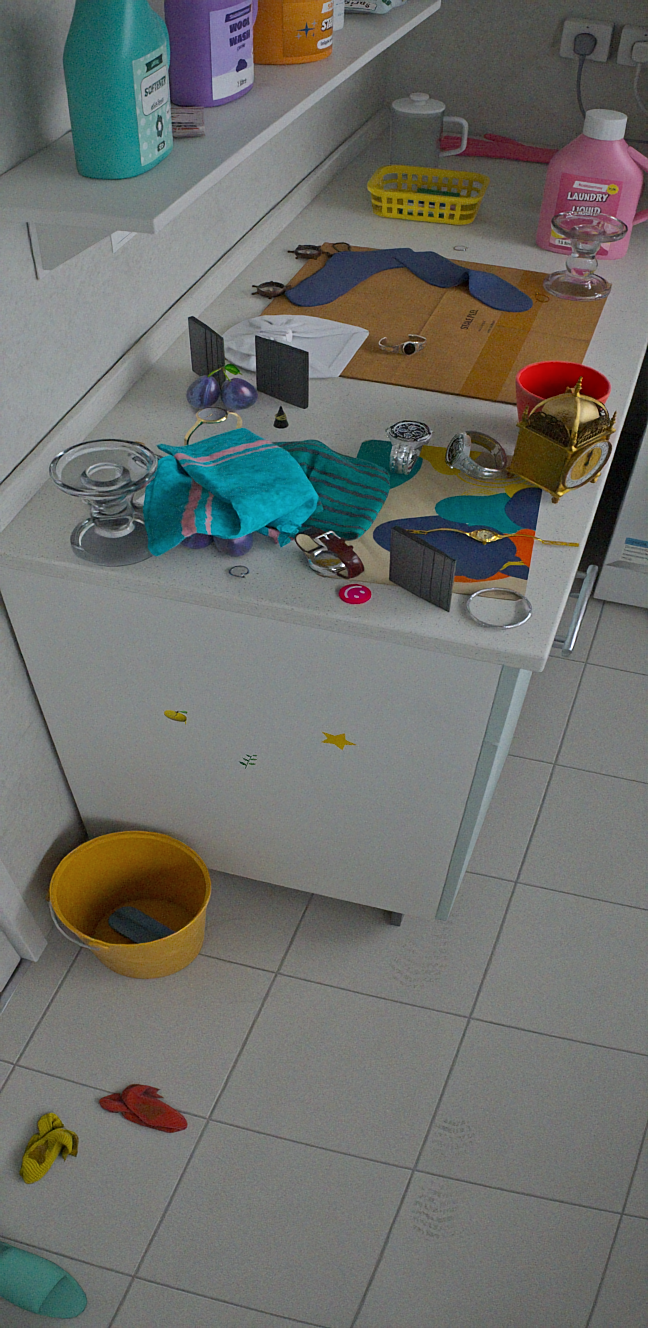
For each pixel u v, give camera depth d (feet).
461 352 5.089
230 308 5.359
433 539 4.217
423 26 6.460
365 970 6.073
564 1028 5.843
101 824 6.024
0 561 4.201
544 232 5.765
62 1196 5.168
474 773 4.641
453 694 4.172
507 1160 5.342
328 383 4.918
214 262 5.380
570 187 5.464
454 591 4.032
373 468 4.401
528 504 4.366
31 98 3.413
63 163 3.490
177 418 4.727
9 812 5.219
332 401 4.824
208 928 6.233
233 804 5.398
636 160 5.313
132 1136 5.401
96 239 3.725
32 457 4.289
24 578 4.275
